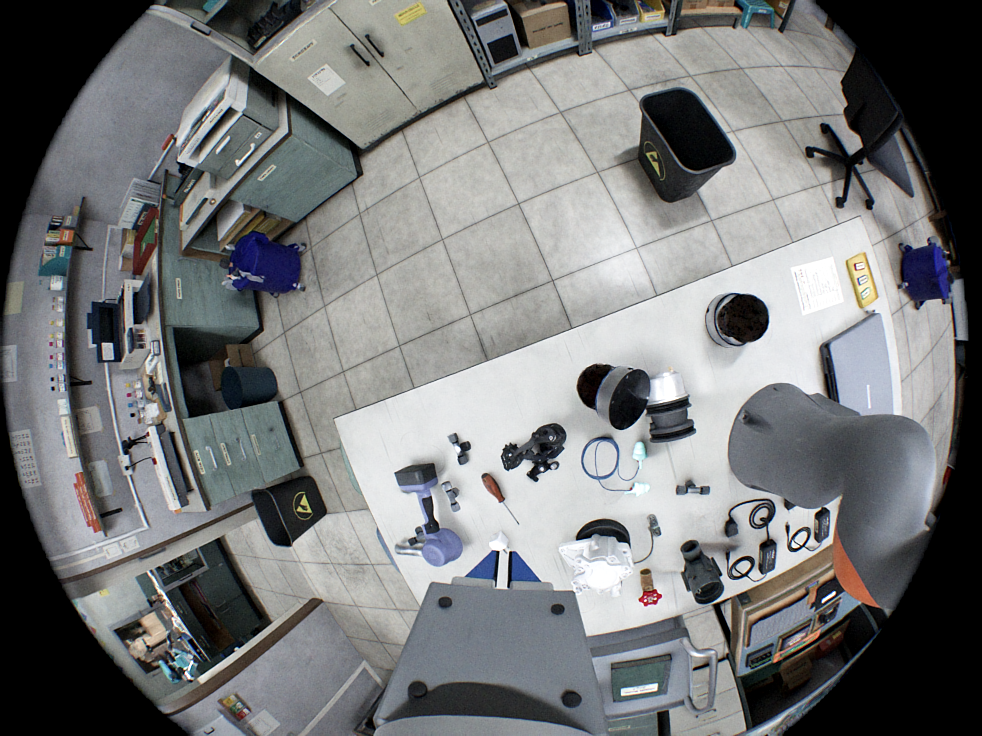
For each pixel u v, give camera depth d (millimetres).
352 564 1765
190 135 795
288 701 1088
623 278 1267
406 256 1540
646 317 576
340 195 1653
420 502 664
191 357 1647
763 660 399
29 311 472
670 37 1066
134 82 506
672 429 485
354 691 1575
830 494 285
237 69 762
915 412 713
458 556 651
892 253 764
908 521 93
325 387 1720
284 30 655
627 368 496
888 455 157
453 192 1458
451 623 100
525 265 1381
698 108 817
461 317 1472
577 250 1315
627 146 1217
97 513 658
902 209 665
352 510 1721
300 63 822
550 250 1347
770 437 419
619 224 1257
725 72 1004
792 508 472
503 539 652
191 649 1377
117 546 763
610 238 1272
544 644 88
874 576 105
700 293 542
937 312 581
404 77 1125
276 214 1488
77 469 702
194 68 731
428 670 74
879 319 371
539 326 1377
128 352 1033
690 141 985
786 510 484
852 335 405
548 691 65
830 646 592
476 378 676
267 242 1446
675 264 1199
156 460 1032
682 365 559
